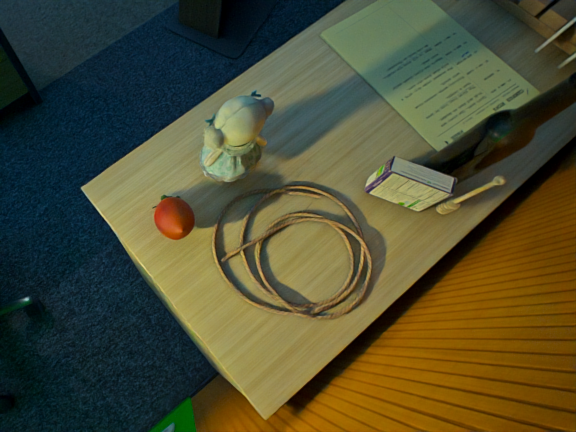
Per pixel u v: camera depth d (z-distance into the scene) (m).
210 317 0.518
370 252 0.537
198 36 1.758
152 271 0.540
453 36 0.640
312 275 0.530
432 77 0.617
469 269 0.497
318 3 1.812
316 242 0.544
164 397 1.315
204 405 0.995
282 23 1.783
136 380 1.334
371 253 0.537
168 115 1.651
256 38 1.761
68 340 1.383
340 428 0.383
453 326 0.396
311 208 0.560
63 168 1.592
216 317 0.518
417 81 0.616
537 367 0.263
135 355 1.360
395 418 0.330
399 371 0.397
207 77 1.704
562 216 0.437
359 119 0.602
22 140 1.639
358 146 0.587
